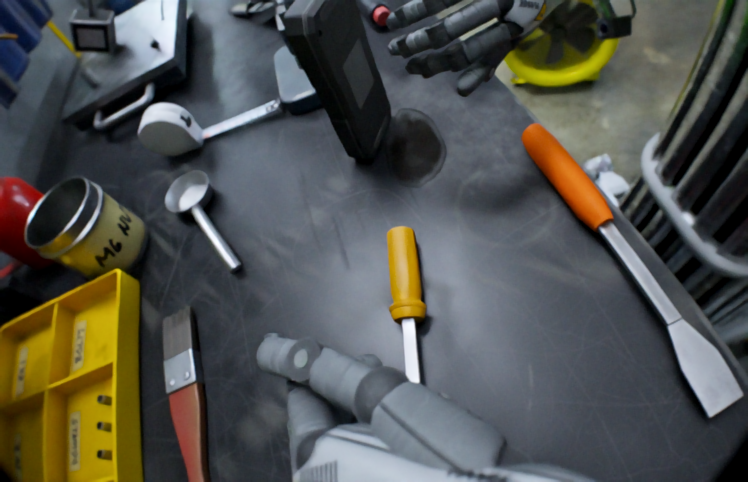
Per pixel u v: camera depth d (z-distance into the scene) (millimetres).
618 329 234
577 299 253
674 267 508
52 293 406
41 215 363
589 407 216
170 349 310
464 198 322
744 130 355
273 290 326
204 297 343
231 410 278
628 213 597
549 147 293
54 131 635
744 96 338
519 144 336
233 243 368
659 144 507
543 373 234
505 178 321
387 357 269
